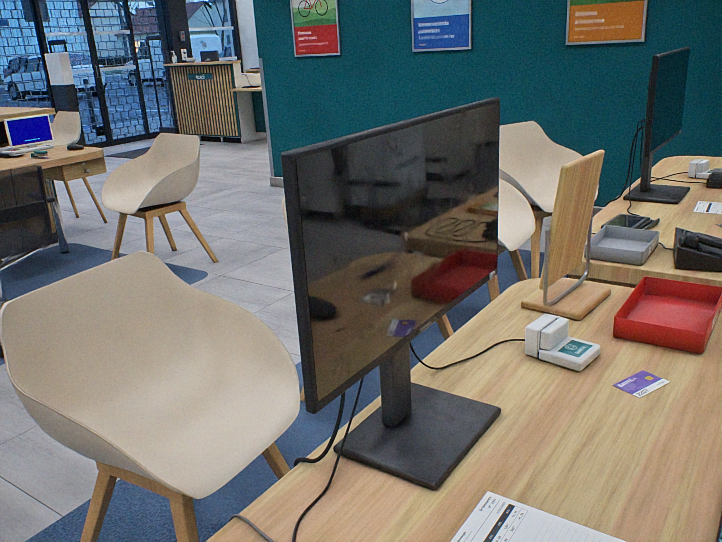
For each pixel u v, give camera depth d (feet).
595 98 14.478
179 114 31.975
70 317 5.324
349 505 2.903
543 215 11.253
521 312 4.749
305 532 2.761
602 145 14.703
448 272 3.276
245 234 15.867
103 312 5.587
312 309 2.390
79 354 5.371
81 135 25.875
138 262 5.890
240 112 29.828
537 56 14.920
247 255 14.291
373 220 2.638
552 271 4.631
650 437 3.244
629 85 13.997
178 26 33.995
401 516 2.818
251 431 5.182
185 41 34.499
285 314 11.090
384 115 17.751
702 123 13.426
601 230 6.096
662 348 4.107
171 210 13.204
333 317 2.508
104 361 5.562
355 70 17.839
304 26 18.313
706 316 4.482
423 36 16.341
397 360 3.285
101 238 16.293
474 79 15.958
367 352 2.751
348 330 2.607
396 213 2.777
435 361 4.122
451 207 3.196
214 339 6.075
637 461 3.074
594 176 4.683
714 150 13.452
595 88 14.412
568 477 2.995
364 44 17.425
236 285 12.560
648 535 2.630
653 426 3.329
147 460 4.902
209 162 25.915
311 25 18.167
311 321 2.396
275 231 15.961
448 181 3.129
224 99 29.862
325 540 2.710
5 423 8.314
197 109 31.137
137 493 6.848
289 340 10.121
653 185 7.915
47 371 5.109
